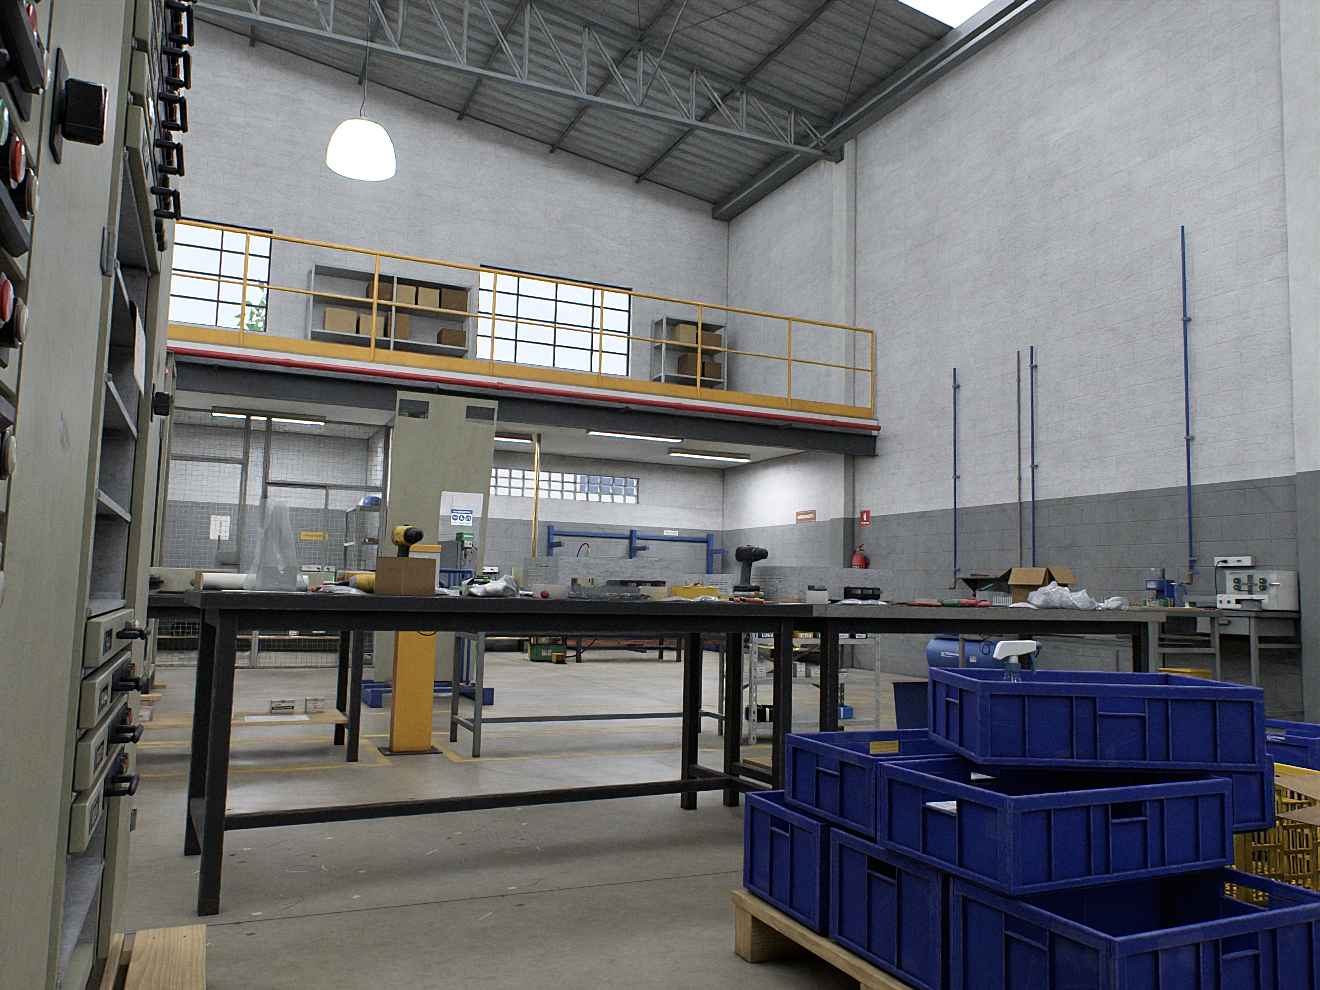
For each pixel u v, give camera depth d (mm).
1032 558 9645
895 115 12218
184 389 9036
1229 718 1946
